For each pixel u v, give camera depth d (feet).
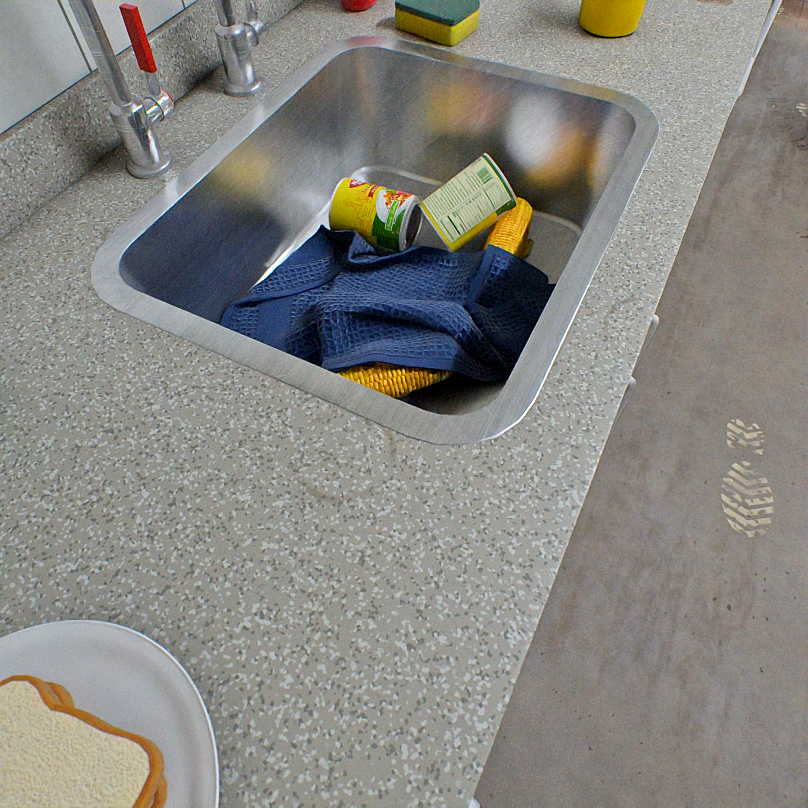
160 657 1.111
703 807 3.426
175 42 2.165
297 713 1.108
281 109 2.243
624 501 4.476
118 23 1.973
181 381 1.539
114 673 1.124
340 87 2.527
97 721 1.017
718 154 6.774
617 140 2.244
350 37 2.508
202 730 1.043
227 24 2.101
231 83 2.263
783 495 4.470
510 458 1.391
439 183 2.806
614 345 1.567
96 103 1.975
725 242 5.982
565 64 2.345
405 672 1.142
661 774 3.519
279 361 1.561
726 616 4.002
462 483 1.359
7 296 1.723
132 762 0.981
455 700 1.114
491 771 3.550
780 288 5.621
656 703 3.726
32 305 1.701
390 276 2.467
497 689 1.122
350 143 2.743
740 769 3.523
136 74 2.070
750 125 7.065
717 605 4.043
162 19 2.118
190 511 1.338
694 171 1.957
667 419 4.861
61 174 1.959
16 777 0.973
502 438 1.421
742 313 5.463
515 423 1.441
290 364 1.555
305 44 2.486
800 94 7.396
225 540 1.298
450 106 2.501
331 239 2.594
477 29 2.518
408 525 1.306
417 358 2.001
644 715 3.691
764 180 6.500
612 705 3.726
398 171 2.866
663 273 1.706
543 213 2.663
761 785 3.477
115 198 1.958
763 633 3.937
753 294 5.588
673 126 2.098
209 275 2.203
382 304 2.087
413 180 2.834
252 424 1.461
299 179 2.497
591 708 3.720
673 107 2.163
